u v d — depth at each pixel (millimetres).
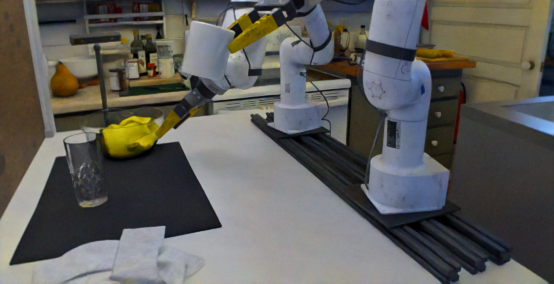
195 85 972
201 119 1509
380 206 757
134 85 2028
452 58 2384
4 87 924
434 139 2544
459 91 2537
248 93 1892
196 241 722
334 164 1017
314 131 1232
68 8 2103
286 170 1035
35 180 977
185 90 1894
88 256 659
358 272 632
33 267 623
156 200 870
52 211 817
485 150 1729
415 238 675
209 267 648
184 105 938
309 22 1012
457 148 1905
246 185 950
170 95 1829
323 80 2080
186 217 799
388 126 740
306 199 879
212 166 1064
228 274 631
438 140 2562
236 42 697
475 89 2662
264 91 1922
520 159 1547
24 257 658
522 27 2263
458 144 1896
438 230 690
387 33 589
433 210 748
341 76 2196
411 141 722
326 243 713
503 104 1837
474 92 2674
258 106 1947
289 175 1004
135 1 2222
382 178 747
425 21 2740
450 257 656
